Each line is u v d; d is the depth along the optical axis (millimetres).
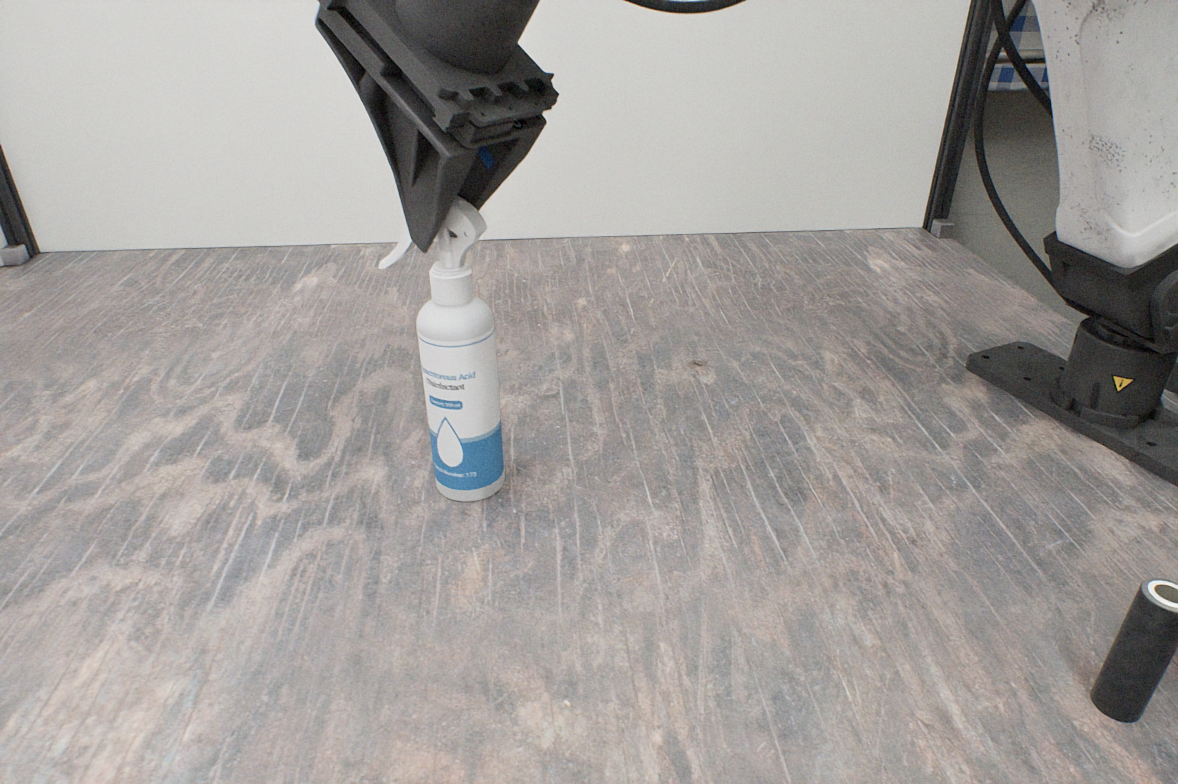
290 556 459
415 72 354
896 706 371
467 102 355
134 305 766
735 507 498
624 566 452
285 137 851
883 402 608
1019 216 1517
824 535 475
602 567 451
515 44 373
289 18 794
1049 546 466
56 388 628
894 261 866
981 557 458
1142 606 338
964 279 822
